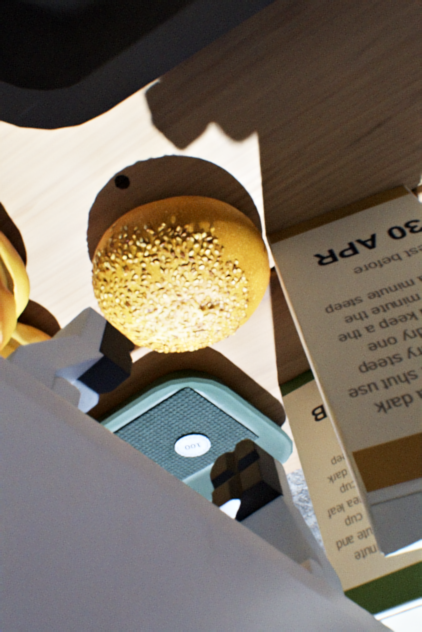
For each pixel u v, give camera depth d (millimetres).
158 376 263
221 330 199
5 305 179
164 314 186
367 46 166
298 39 162
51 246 202
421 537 136
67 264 209
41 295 218
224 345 253
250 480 130
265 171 191
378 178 200
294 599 84
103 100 116
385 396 135
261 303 237
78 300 222
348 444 129
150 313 185
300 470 2000
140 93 167
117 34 118
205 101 171
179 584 64
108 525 61
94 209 193
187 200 180
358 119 182
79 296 221
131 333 197
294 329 252
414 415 128
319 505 224
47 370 83
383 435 127
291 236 203
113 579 56
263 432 299
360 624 97
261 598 77
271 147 185
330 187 200
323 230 198
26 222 194
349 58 168
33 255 204
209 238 176
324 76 171
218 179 191
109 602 54
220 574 72
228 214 182
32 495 55
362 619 100
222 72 166
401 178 201
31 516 53
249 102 173
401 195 197
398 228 183
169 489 76
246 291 192
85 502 60
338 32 162
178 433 291
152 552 64
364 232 188
